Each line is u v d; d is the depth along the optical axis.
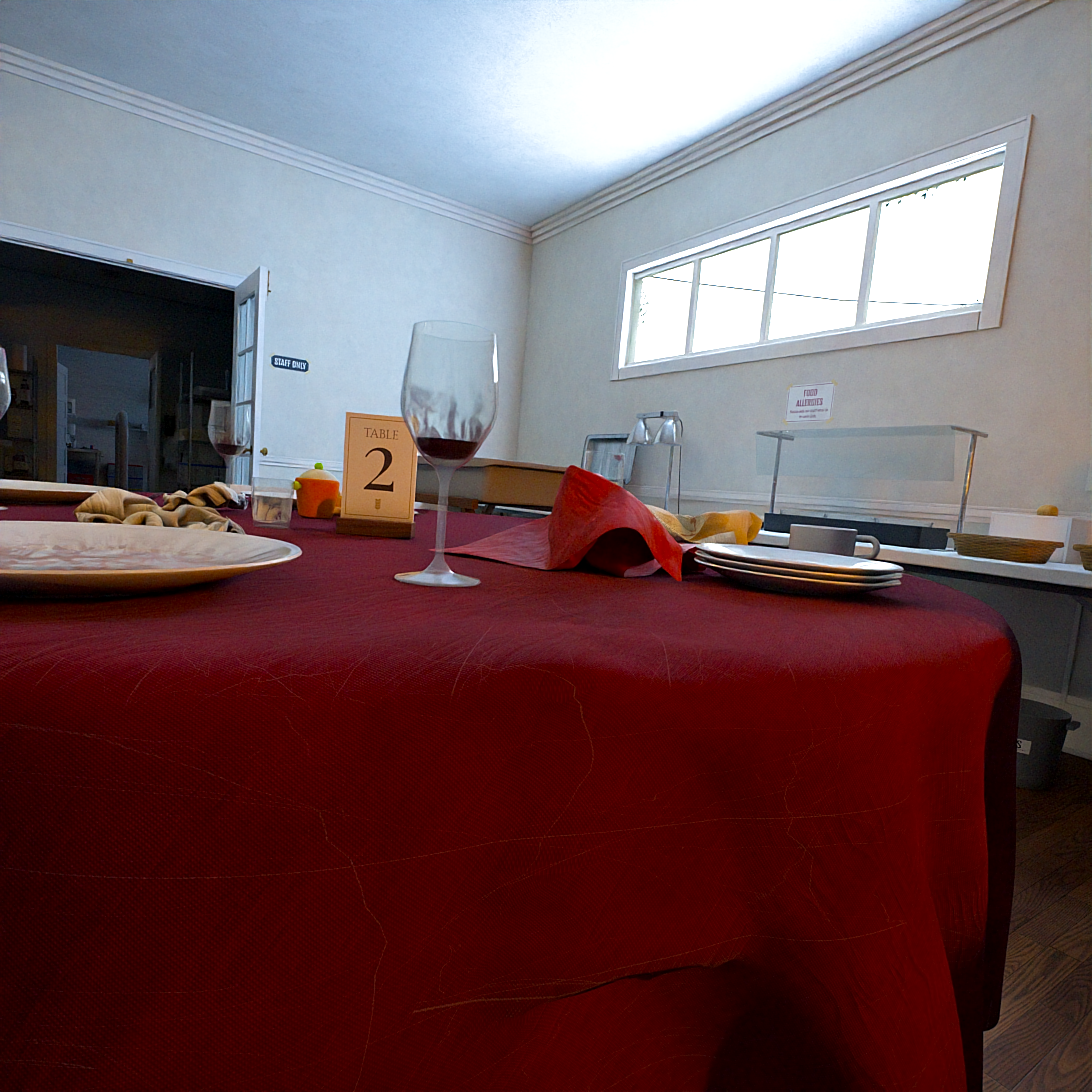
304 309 4.793
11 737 0.222
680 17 3.044
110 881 0.221
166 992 0.221
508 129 4.118
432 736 0.248
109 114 4.027
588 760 0.275
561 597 0.514
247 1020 0.227
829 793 0.321
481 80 3.642
